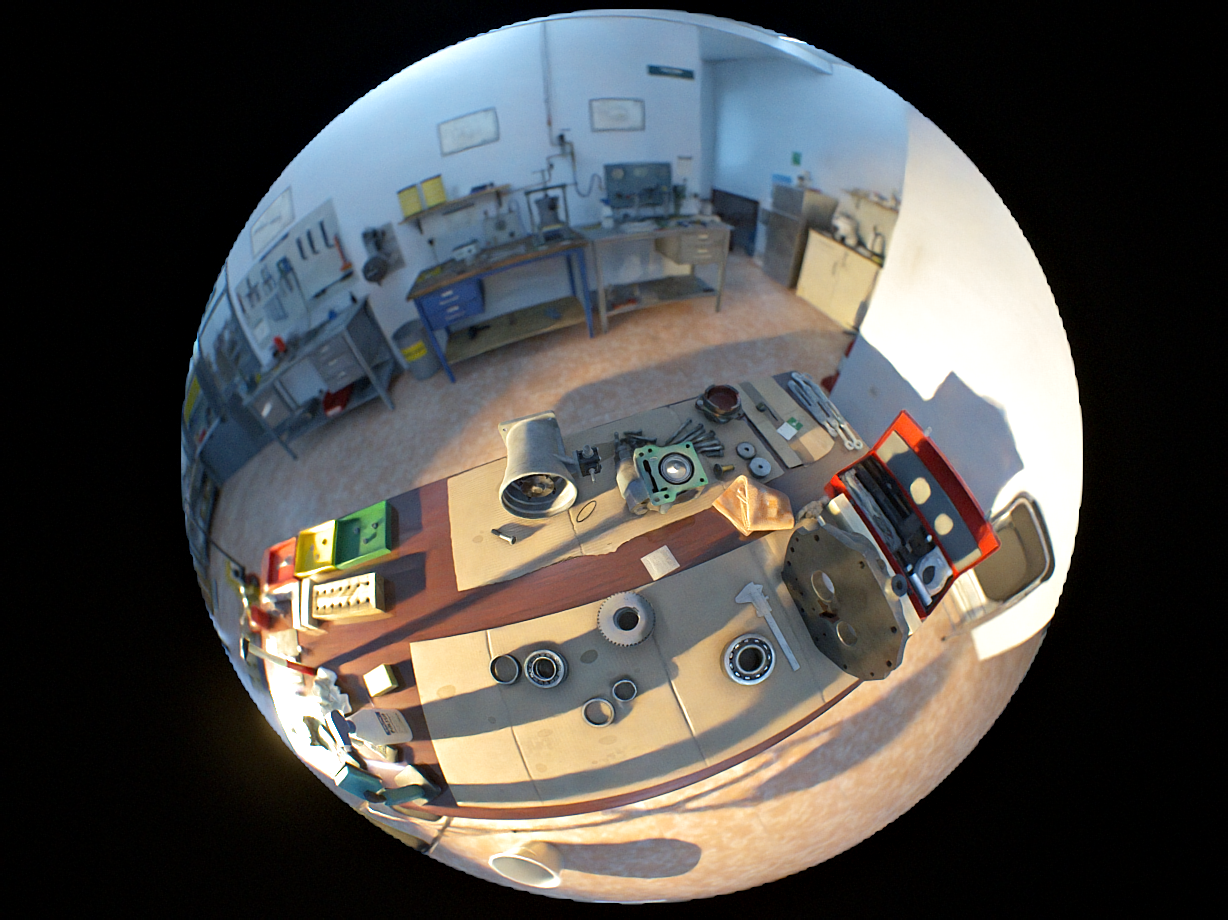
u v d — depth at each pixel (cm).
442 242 187.2
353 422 217.5
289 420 183.8
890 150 125.4
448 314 189.8
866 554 39.4
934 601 54.0
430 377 241.2
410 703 48.6
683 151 188.1
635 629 56.8
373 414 220.7
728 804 73.1
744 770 83.6
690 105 149.6
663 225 198.7
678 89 134.5
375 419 216.6
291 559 65.6
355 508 165.6
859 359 158.1
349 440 204.4
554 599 67.2
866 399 163.2
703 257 224.2
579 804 37.6
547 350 249.7
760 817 65.0
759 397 101.7
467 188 161.8
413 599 65.4
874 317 135.3
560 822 69.0
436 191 142.0
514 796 36.9
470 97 97.7
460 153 135.9
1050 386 39.6
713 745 45.1
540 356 245.2
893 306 119.8
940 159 38.7
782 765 81.9
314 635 53.6
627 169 187.7
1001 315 58.8
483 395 221.4
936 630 103.4
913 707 81.2
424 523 78.8
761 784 77.5
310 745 24.1
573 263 249.4
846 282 236.9
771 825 60.1
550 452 74.4
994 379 74.8
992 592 73.6
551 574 70.8
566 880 38.3
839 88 102.6
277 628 50.4
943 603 101.3
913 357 120.0
